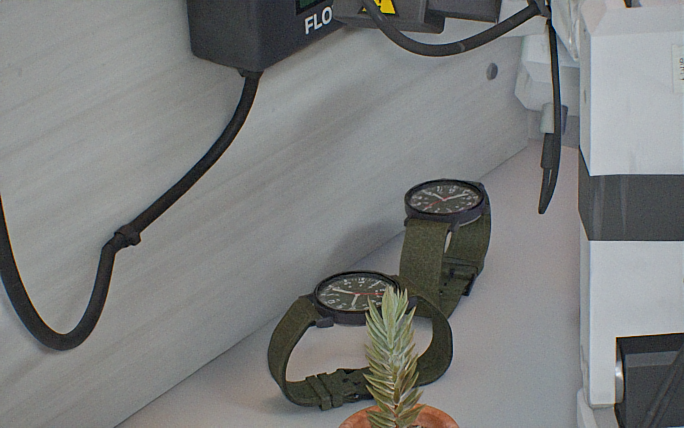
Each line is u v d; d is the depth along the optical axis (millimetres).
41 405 876
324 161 1005
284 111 968
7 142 821
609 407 691
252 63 877
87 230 873
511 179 1127
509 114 1140
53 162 846
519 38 1129
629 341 664
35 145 835
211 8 879
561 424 901
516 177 1129
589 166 622
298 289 1012
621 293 643
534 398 922
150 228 908
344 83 1003
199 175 920
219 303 962
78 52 843
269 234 982
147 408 933
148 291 917
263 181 968
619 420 683
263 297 990
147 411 931
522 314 991
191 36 894
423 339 975
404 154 1062
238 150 946
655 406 649
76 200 863
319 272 1024
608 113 612
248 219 965
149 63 881
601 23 600
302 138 985
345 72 1002
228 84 929
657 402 648
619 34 599
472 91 1102
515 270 1032
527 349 961
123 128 877
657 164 621
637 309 646
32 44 820
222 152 929
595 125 613
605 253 635
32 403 871
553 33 781
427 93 1066
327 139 1002
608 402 663
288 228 993
